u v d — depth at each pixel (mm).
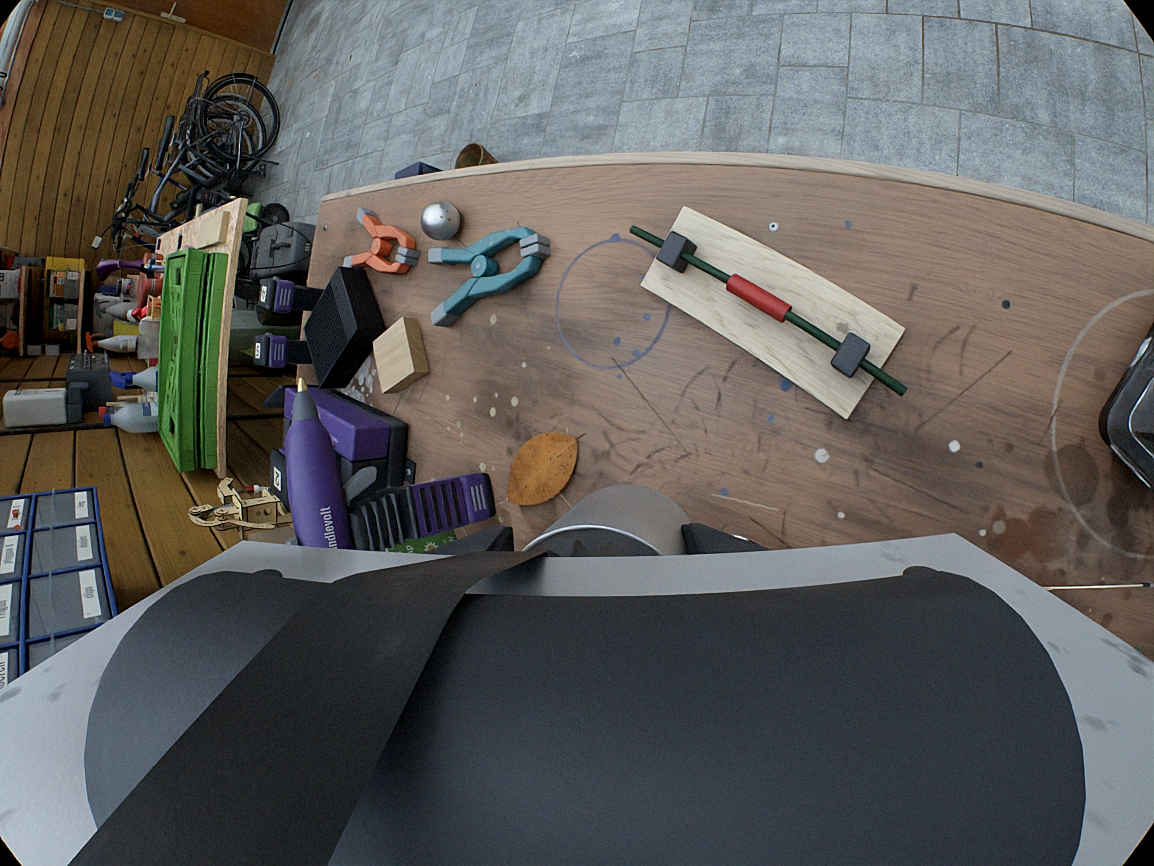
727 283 292
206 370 835
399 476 547
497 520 469
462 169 471
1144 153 515
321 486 327
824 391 279
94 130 2232
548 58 1452
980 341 228
